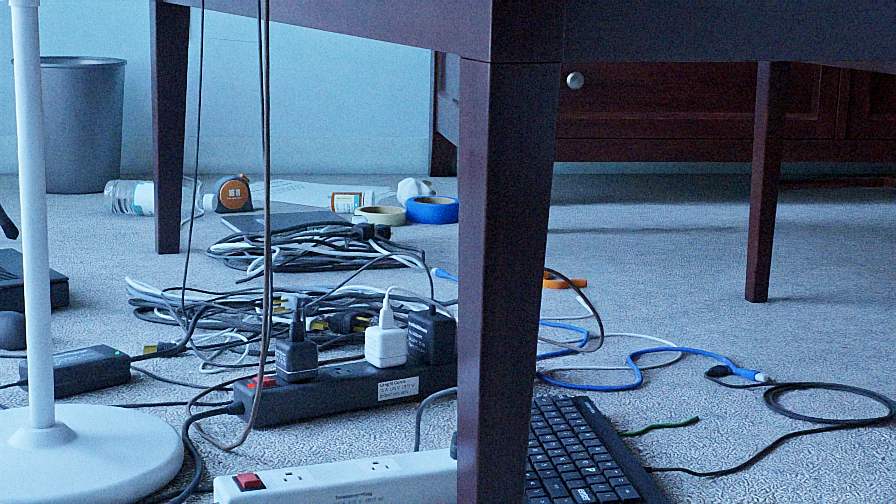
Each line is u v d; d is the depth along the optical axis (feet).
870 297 6.351
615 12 2.944
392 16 3.481
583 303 5.998
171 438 4.003
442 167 9.654
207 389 4.642
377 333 4.561
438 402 4.648
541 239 2.957
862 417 4.608
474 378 3.001
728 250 7.354
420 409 3.850
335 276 6.498
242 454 4.109
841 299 6.296
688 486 3.944
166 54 6.624
